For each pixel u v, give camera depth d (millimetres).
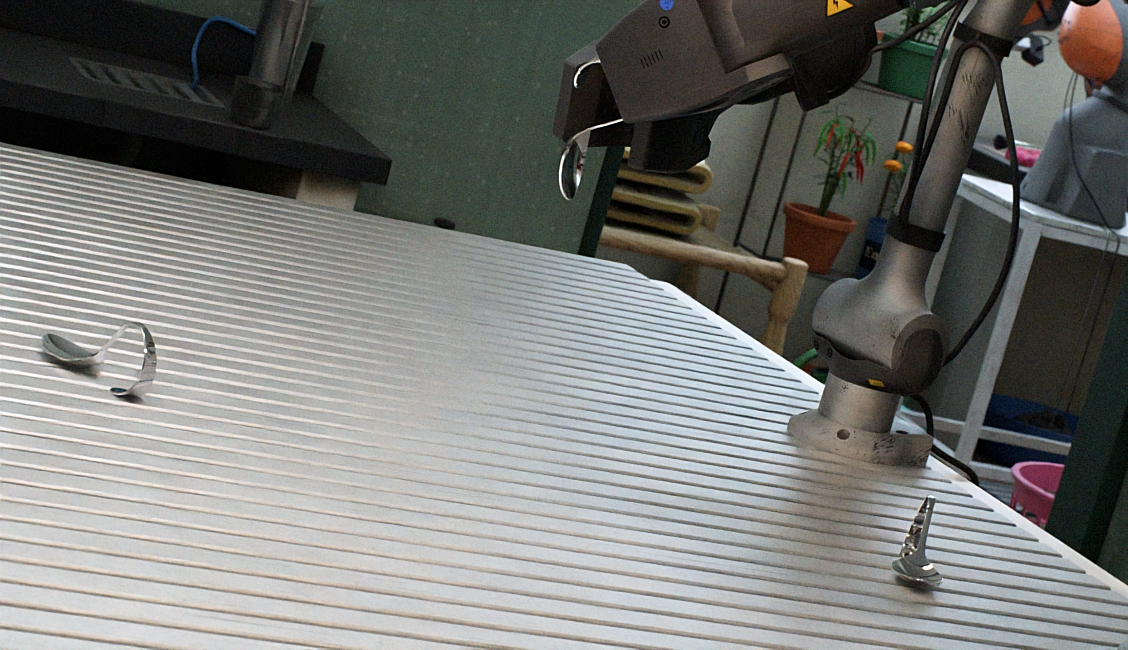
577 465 2187
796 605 1954
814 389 2743
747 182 7056
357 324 2471
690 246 6388
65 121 3880
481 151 4064
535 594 1821
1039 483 5112
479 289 2776
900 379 2444
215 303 2410
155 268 2477
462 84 4029
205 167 3954
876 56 7065
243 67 3907
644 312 2888
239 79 3501
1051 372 7452
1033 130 7247
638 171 6371
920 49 6868
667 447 2322
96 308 2271
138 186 2834
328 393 2197
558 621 1773
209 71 3895
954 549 2237
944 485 2459
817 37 1957
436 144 4042
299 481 1931
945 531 2289
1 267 2324
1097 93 6054
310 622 1648
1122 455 4546
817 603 1983
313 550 1783
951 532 2291
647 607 1855
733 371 2708
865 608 1998
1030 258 5878
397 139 4024
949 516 2346
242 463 1937
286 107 3756
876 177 7154
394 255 2833
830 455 2456
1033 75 7205
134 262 2478
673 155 2116
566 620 1780
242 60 3904
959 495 2446
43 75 3483
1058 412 7333
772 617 1909
